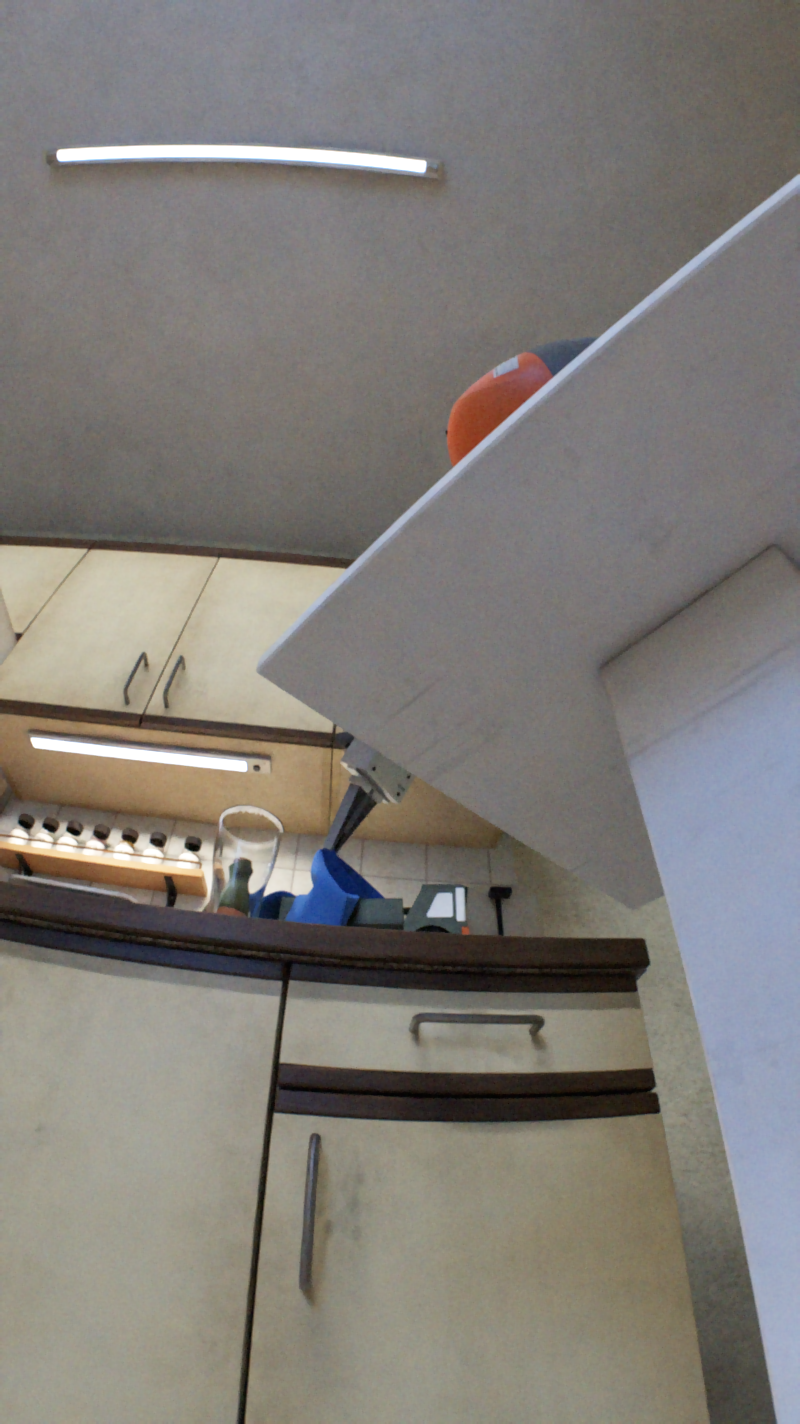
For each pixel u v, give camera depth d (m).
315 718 1.301
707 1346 0.756
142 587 1.565
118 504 2.276
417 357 1.951
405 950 0.659
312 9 1.215
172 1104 0.518
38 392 1.946
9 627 1.307
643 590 0.267
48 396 1.960
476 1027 0.624
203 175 1.520
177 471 2.200
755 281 0.178
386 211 1.628
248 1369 0.384
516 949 0.676
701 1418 0.354
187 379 1.967
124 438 2.097
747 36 1.218
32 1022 0.544
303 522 2.366
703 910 0.191
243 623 1.505
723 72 1.298
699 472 0.229
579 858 0.403
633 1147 0.541
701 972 0.180
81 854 1.230
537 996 0.658
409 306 1.834
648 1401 0.366
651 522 0.245
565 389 0.209
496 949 0.674
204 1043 0.568
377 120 1.441
